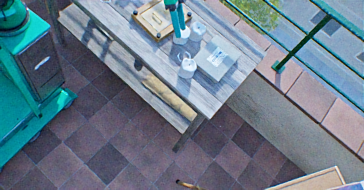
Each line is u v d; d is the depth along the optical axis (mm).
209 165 1996
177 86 1357
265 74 1726
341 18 1318
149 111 2071
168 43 1448
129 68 1823
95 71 2117
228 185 1963
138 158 1918
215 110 1345
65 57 2115
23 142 1677
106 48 1850
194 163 1979
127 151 1923
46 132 1870
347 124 1694
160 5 1503
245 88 1943
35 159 1790
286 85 1723
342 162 1780
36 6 2246
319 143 1807
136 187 1840
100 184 1805
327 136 1721
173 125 1724
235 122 2172
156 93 1779
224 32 1550
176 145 1873
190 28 1516
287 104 1772
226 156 2046
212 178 1961
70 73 2071
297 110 1748
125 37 1413
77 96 1897
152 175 1890
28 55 1311
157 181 1881
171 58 1416
